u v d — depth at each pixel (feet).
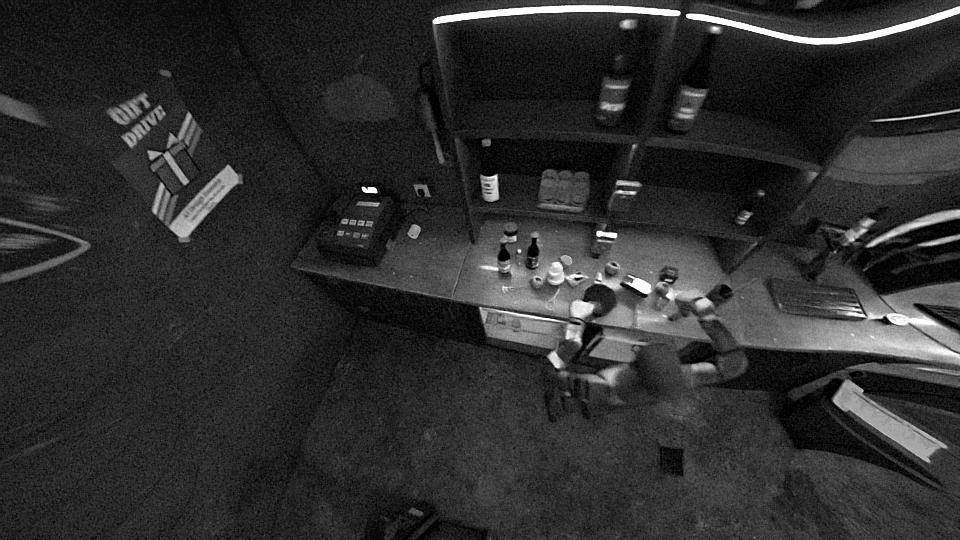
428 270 4.357
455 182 4.683
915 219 1.754
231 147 3.528
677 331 3.218
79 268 1.710
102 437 1.889
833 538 2.983
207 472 3.122
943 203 2.318
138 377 2.249
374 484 4.955
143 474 2.146
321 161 5.051
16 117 1.493
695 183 3.412
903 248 1.977
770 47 1.853
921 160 2.053
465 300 3.936
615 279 3.799
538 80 2.937
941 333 2.362
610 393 2.373
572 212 3.507
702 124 2.432
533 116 2.857
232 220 3.754
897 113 1.794
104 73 1.720
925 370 3.004
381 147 4.414
